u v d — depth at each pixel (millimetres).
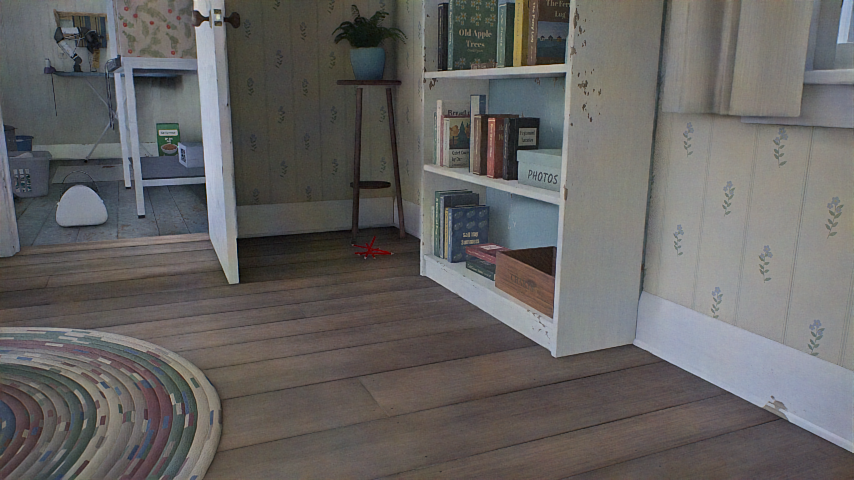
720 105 1409
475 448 1347
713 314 1663
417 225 3311
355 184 3093
